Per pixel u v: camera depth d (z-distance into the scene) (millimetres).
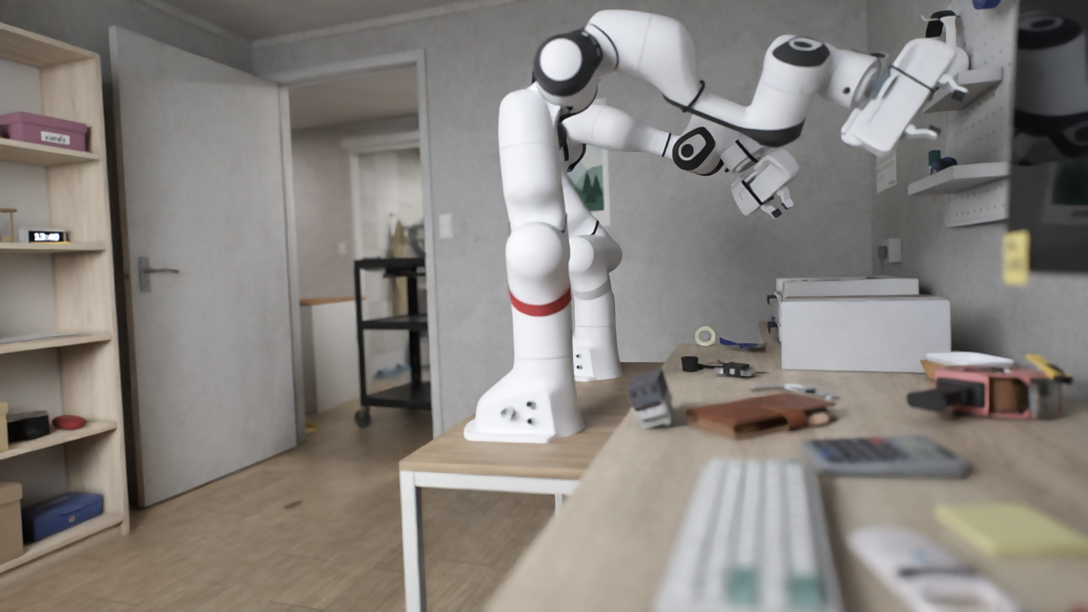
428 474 966
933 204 1709
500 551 2072
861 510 569
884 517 552
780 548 448
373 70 3207
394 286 6054
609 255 1623
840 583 444
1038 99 569
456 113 3046
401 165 6245
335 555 2090
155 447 2629
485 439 1077
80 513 2253
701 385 1167
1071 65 513
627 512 585
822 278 2035
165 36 2886
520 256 1012
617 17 1053
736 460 659
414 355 4265
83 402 2353
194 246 2836
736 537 492
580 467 914
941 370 906
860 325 1238
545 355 1085
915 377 1164
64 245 2142
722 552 453
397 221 6024
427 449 1037
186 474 2766
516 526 2267
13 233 2086
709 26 2666
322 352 4314
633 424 904
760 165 1364
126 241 2546
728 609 391
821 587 404
